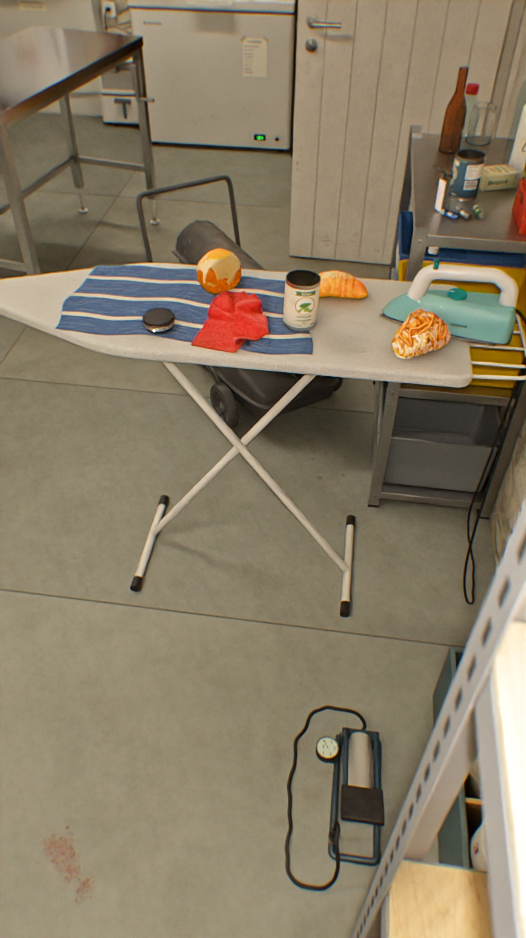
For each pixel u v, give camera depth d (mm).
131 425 2620
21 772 1689
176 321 1526
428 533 2248
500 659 382
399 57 2879
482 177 1834
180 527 2257
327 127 3116
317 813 1626
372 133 3102
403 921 657
